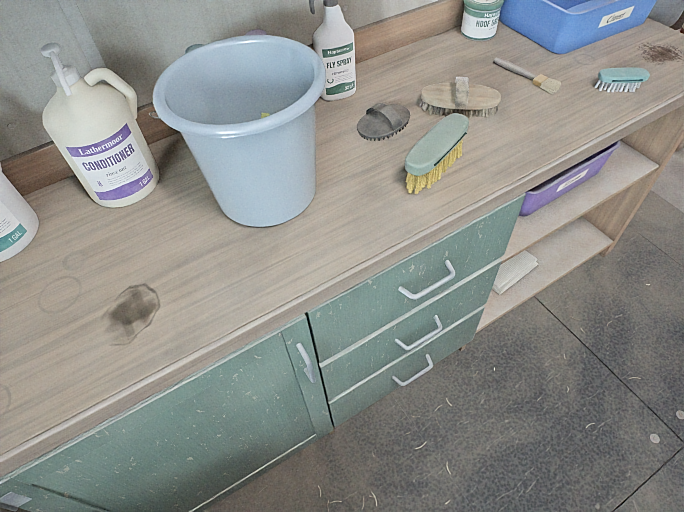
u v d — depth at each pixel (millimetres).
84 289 843
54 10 825
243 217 881
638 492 1372
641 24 1330
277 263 857
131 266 870
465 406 1567
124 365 746
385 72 1225
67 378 736
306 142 796
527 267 1746
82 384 729
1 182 840
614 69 1112
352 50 1072
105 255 890
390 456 1482
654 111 1082
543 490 1394
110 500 962
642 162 1518
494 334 1724
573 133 1039
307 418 1251
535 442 1482
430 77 1201
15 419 698
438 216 906
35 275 869
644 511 1339
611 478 1401
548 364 1641
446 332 1380
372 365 1235
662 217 2025
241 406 988
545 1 1173
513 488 1403
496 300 1686
